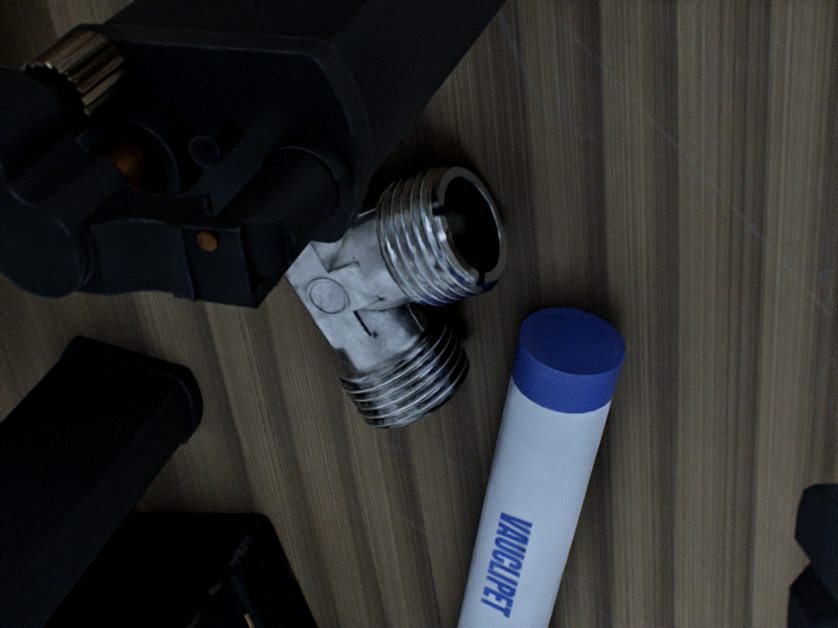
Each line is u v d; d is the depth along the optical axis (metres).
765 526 0.222
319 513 0.260
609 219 0.198
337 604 0.275
